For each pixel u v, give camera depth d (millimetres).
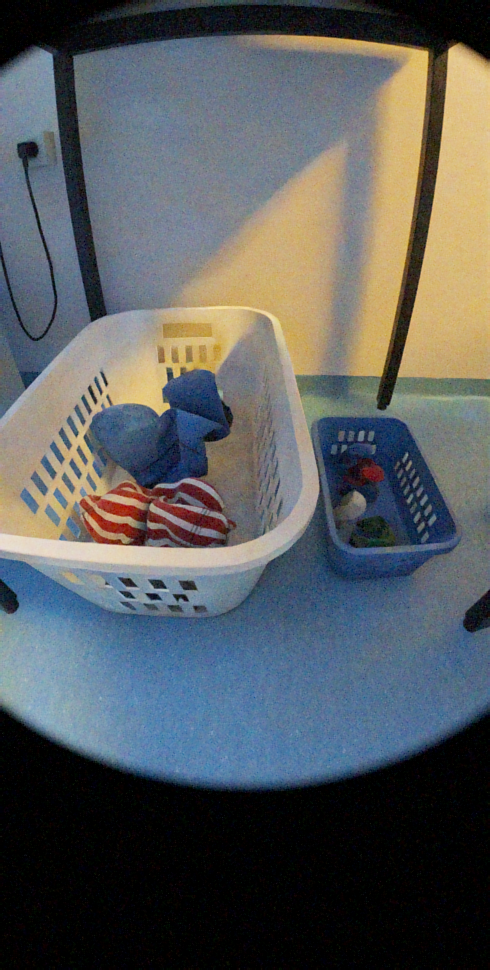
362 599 440
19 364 876
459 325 770
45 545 244
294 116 550
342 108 536
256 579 385
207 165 607
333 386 879
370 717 304
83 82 508
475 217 627
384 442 639
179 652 380
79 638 383
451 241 662
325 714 312
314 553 510
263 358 695
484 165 565
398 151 572
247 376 754
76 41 419
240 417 799
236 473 656
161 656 374
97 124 558
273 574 481
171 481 566
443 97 454
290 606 437
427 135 497
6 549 236
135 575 296
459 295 728
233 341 741
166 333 815
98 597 363
